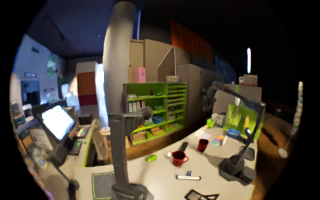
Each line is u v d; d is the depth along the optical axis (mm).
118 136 194
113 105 2055
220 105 1270
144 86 2105
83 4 804
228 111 722
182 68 2554
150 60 2316
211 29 2900
